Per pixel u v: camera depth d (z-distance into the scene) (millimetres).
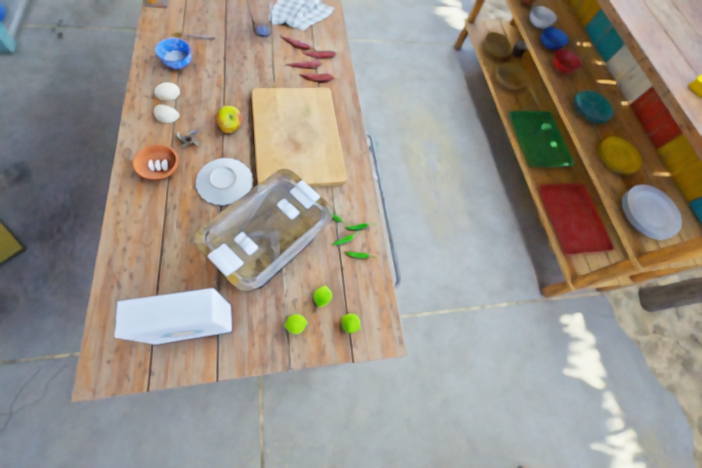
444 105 2338
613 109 1688
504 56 2223
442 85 2419
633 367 1750
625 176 1508
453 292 1776
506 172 2170
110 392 666
